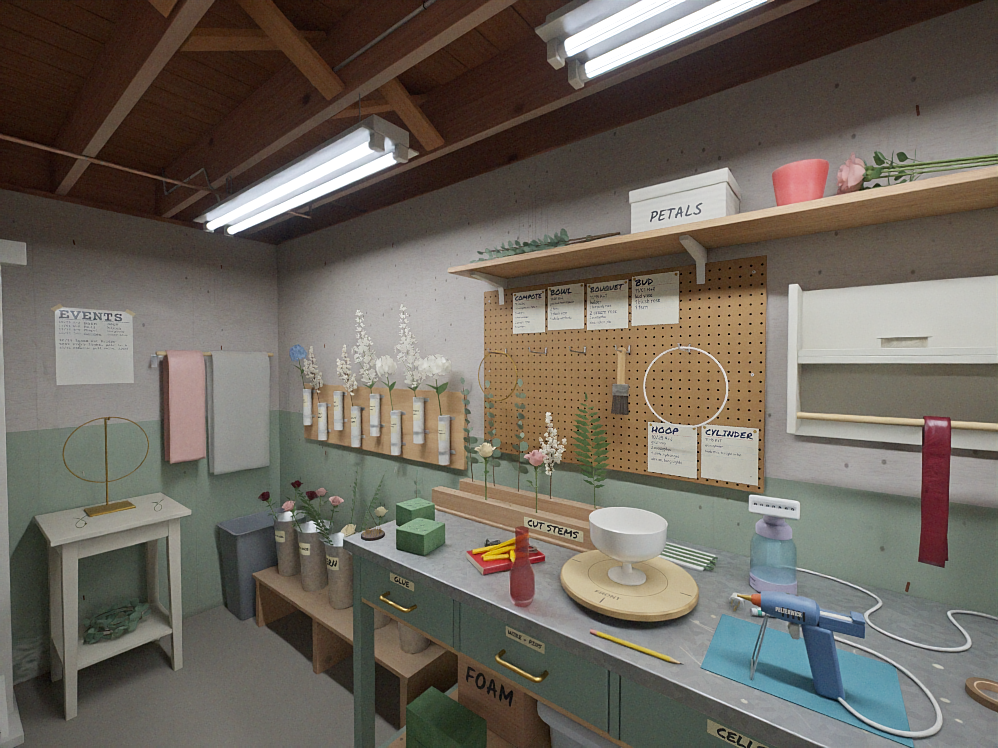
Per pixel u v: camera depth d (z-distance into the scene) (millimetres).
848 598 980
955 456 953
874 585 1041
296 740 1666
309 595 2171
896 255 1005
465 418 1822
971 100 928
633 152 1376
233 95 1693
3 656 1731
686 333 1267
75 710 1776
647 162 1350
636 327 1357
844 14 1171
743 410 1181
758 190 1170
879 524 1033
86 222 2114
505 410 1677
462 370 1843
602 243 1208
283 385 2799
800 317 1057
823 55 1116
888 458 1021
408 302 2044
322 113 1398
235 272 2630
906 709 666
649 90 1491
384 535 1331
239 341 2653
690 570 1112
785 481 1146
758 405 1159
